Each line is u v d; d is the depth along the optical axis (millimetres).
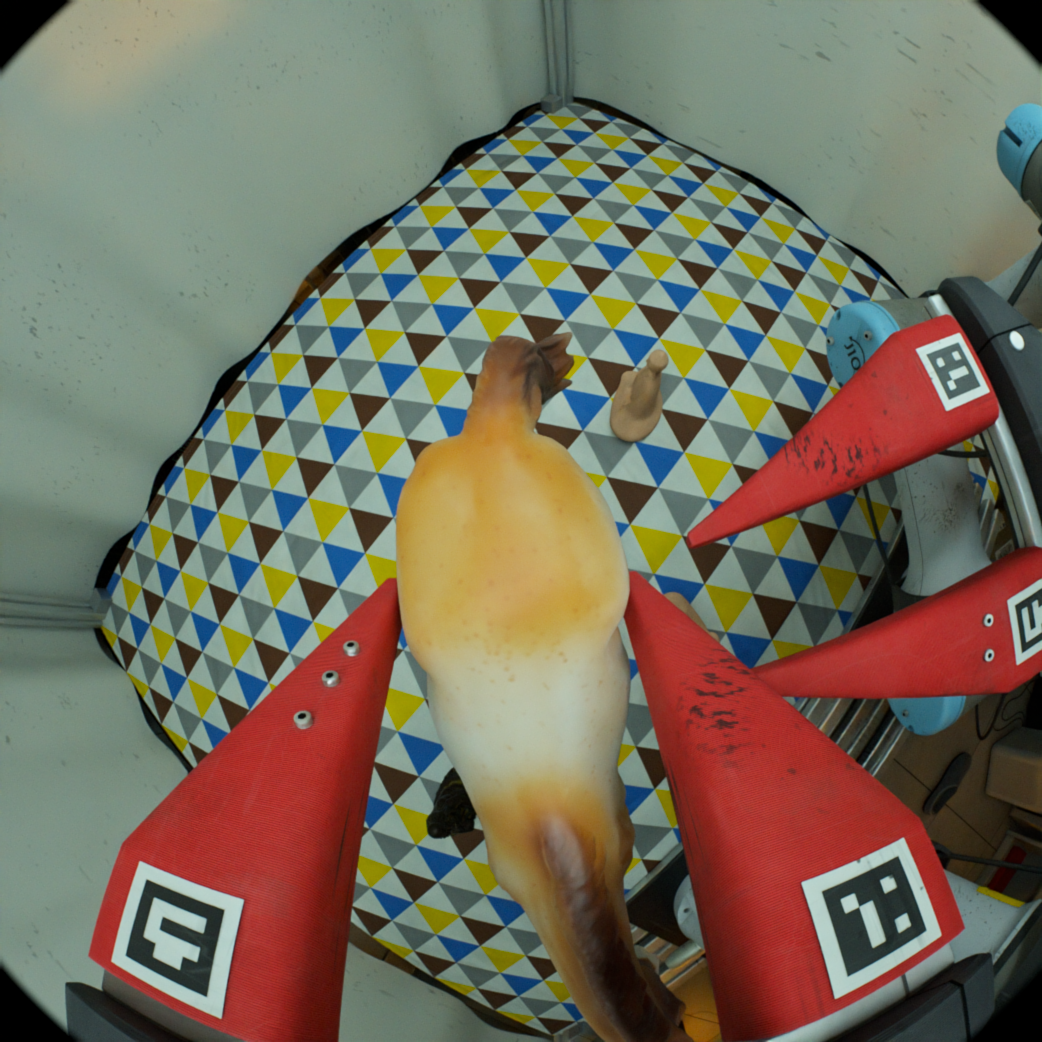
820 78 325
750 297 528
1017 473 78
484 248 568
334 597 503
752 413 502
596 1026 62
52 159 157
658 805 437
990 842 919
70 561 475
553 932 77
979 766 1020
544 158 595
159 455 540
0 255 174
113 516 492
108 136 198
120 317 366
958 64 144
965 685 77
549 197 578
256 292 510
